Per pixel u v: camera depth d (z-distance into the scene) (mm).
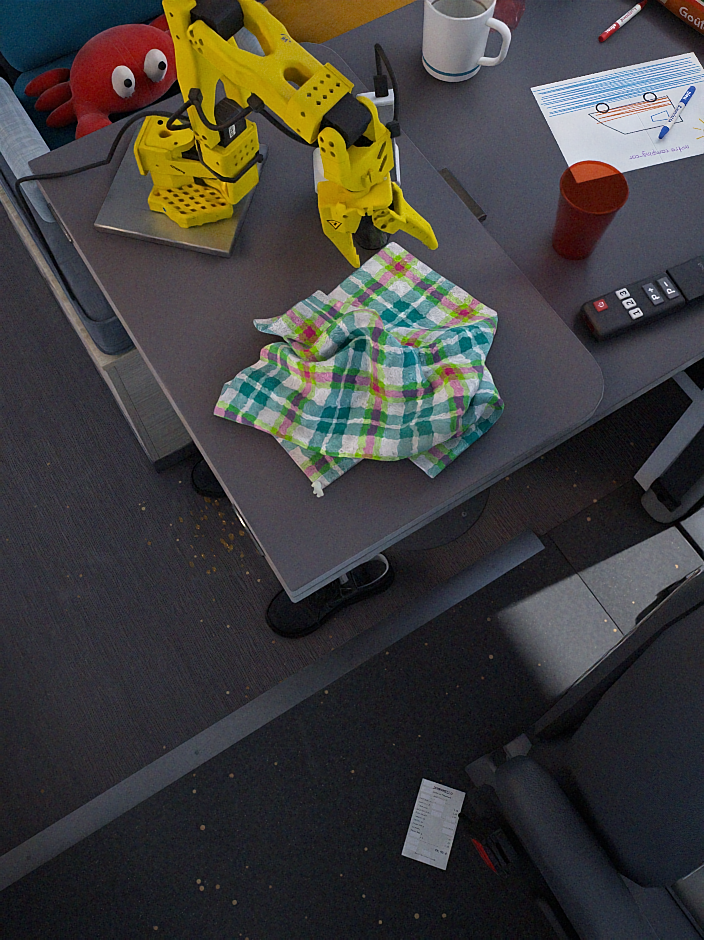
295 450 824
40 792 1415
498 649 1501
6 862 1370
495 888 1357
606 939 721
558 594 1538
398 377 800
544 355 869
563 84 1034
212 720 1459
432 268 909
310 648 1506
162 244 922
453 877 1363
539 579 1549
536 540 1575
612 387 877
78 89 1116
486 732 1447
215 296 896
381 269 904
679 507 1514
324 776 1421
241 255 916
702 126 1009
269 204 942
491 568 1555
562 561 1562
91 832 1388
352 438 804
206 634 1515
